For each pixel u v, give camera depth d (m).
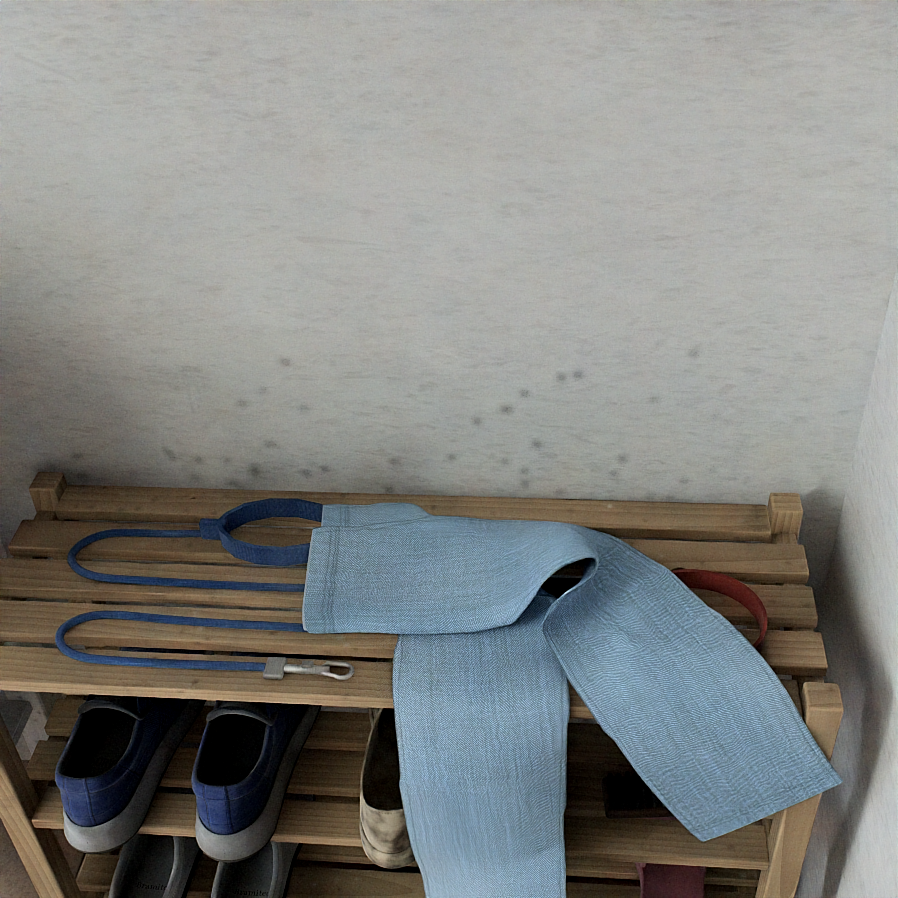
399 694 1.022
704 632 1.032
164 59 0.978
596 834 1.161
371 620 1.066
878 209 1.005
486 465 1.225
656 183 1.009
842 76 0.936
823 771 1.022
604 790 1.186
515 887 1.117
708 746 1.006
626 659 1.020
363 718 1.283
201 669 1.058
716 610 1.089
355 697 1.028
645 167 1.000
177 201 1.061
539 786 1.050
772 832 1.127
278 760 1.197
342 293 1.107
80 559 1.310
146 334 1.158
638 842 1.152
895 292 1.040
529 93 0.968
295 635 1.086
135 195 1.061
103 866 1.402
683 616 1.051
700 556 1.144
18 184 1.065
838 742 1.209
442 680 1.029
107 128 1.022
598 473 1.219
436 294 1.099
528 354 1.132
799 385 1.127
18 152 1.044
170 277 1.113
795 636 1.061
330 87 0.980
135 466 1.270
